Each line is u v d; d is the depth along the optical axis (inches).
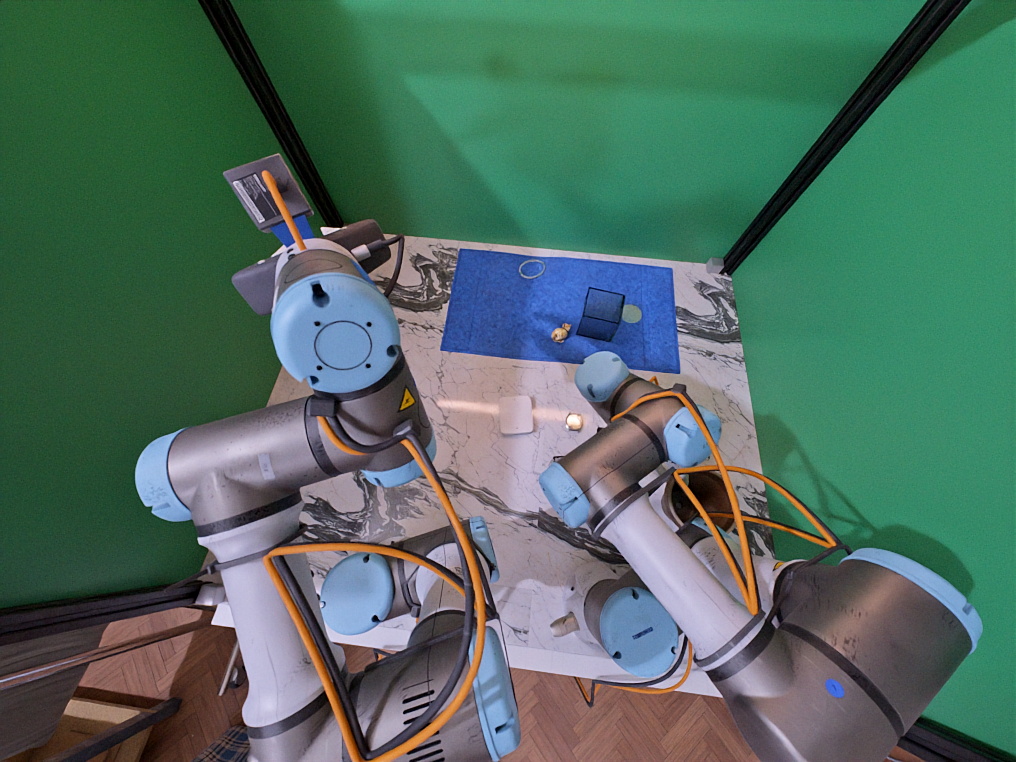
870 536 19.00
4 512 14.87
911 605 9.77
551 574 24.94
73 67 15.49
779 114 23.21
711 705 47.65
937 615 9.57
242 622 9.17
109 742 38.88
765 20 19.30
